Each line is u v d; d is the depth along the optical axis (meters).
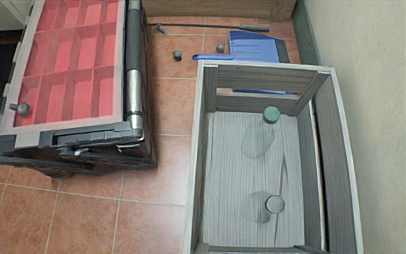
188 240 0.347
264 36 0.781
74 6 0.623
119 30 0.574
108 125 0.422
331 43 0.545
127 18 0.545
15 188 0.623
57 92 0.507
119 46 0.571
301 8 0.734
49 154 0.426
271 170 0.610
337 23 0.510
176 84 0.738
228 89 0.723
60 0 0.574
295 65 0.466
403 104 0.310
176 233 0.567
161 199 0.602
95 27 0.549
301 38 0.744
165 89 0.732
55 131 0.410
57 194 0.614
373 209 0.363
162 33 0.828
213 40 0.804
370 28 0.387
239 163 0.621
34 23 0.541
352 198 0.358
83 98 0.505
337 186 0.411
